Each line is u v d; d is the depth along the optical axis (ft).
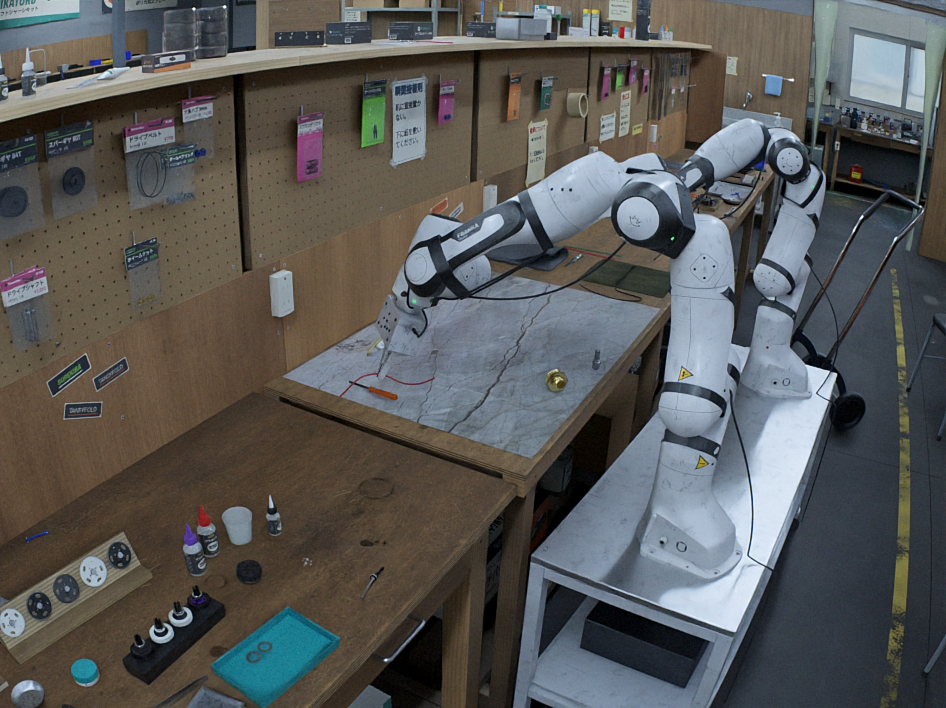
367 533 3.821
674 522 4.372
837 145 23.637
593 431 7.961
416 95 6.057
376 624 3.221
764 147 5.679
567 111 8.788
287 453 4.467
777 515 4.827
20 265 3.266
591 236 8.737
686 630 4.035
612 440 7.992
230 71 3.723
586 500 5.029
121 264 3.878
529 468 4.416
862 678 5.549
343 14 22.674
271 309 5.133
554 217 4.097
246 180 4.637
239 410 4.902
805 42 17.576
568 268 7.668
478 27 7.303
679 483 4.316
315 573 3.513
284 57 4.068
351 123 5.414
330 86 5.091
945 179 16.817
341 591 3.408
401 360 5.655
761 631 6.262
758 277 6.006
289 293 5.152
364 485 4.209
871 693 5.364
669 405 3.935
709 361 3.922
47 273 3.433
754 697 5.527
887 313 13.773
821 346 12.170
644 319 6.508
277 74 4.593
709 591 4.166
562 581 4.441
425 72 6.093
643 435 5.805
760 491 5.095
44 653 2.780
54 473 3.703
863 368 11.405
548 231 4.150
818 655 5.894
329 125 5.199
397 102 5.845
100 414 3.948
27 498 3.545
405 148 6.107
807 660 5.855
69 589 3.032
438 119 6.319
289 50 4.846
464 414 4.963
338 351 5.761
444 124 6.564
